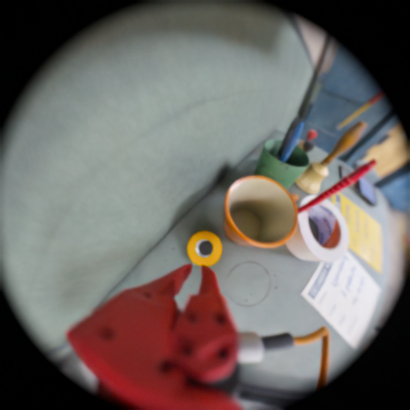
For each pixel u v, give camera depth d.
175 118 0.071
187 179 0.142
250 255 0.143
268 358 0.055
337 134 0.336
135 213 0.107
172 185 0.127
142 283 0.152
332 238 0.090
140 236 0.138
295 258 0.120
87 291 0.094
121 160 0.063
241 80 0.073
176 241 0.179
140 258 0.175
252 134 0.191
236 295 0.119
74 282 0.068
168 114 0.064
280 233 0.082
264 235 0.124
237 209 0.173
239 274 0.133
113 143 0.050
